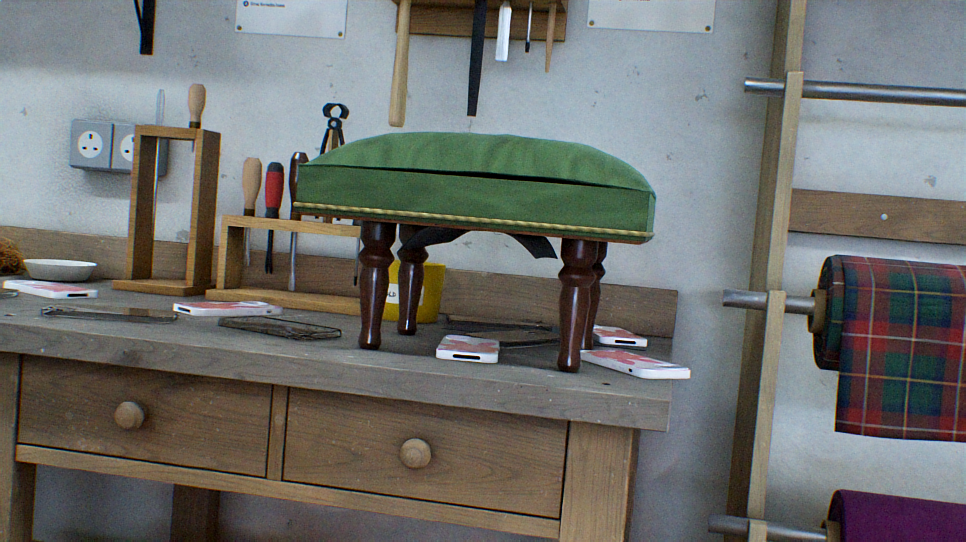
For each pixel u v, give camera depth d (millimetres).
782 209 1332
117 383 1175
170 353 1124
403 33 1615
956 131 1547
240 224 1618
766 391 1292
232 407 1149
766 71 1598
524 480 1087
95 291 1488
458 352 1167
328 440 1128
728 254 1620
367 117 1726
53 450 1195
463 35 1676
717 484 1638
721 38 1609
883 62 1564
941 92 1315
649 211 1105
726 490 1636
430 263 1603
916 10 1552
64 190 1842
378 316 1192
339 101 1735
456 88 1695
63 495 1868
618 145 1647
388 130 1720
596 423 1036
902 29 1556
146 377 1168
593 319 1314
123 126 1764
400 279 1355
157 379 1165
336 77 1734
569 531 1076
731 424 1630
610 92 1646
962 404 1214
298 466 1136
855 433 1233
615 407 1031
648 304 1624
